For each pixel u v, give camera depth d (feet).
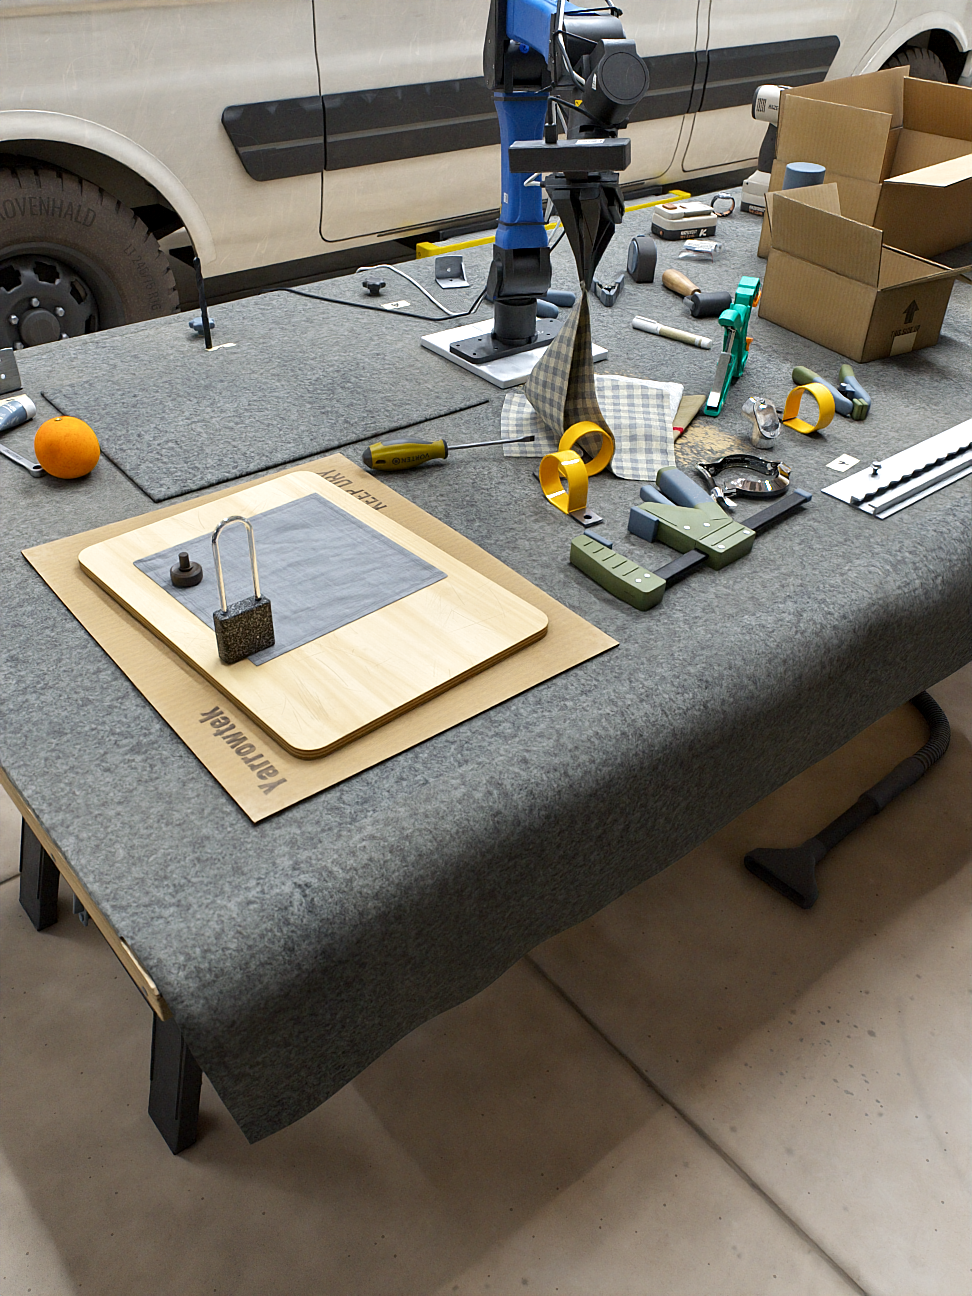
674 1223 4.656
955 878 6.243
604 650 3.471
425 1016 3.262
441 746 3.110
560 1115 5.036
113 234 9.072
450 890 2.922
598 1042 5.344
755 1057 5.298
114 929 2.578
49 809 2.876
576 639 3.512
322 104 9.587
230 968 2.549
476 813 2.940
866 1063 5.286
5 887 6.026
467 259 6.614
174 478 4.298
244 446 4.524
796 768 4.082
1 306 8.913
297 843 2.802
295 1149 4.876
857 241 5.197
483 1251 4.545
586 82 3.846
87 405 4.811
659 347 5.557
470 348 5.278
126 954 2.554
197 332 5.571
